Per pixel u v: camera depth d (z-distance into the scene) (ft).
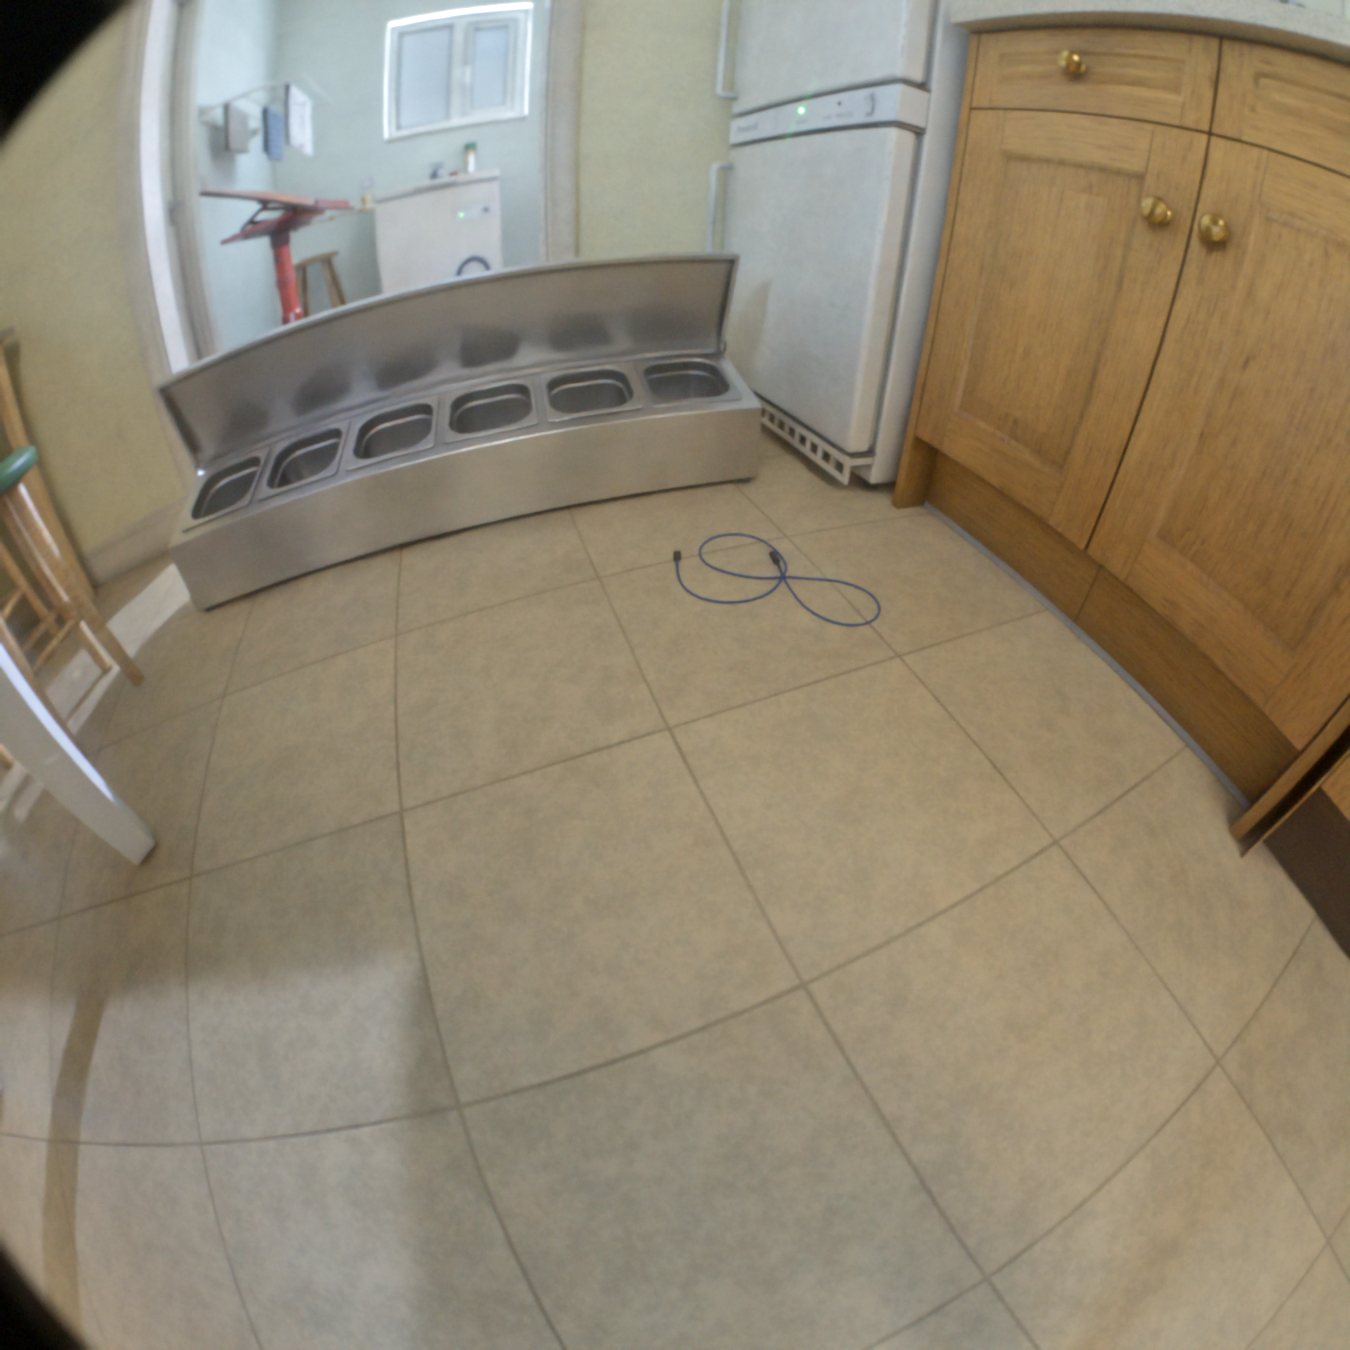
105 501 2.247
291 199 2.704
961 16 1.199
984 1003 1.425
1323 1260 0.574
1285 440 1.257
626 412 2.866
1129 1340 0.629
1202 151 0.953
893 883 1.691
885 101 1.702
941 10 1.259
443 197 5.690
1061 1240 0.912
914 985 1.465
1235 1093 1.130
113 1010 0.891
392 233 5.696
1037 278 1.873
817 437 3.342
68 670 1.895
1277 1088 1.105
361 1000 1.244
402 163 5.794
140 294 1.546
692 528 3.005
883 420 3.026
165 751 1.677
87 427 1.814
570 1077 1.217
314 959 1.289
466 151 5.822
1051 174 1.538
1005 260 1.967
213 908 1.296
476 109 5.834
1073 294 1.764
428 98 5.216
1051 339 1.964
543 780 1.853
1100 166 1.330
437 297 2.285
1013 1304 0.795
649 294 2.820
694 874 1.671
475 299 2.406
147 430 2.223
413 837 1.641
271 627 2.285
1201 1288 0.688
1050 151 1.460
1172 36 0.689
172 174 1.984
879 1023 1.386
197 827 1.483
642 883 1.635
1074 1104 1.194
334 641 2.243
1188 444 1.614
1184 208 1.156
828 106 1.994
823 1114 1.207
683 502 3.206
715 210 3.173
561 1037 1.290
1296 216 0.819
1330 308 0.898
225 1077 0.937
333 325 2.093
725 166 2.928
